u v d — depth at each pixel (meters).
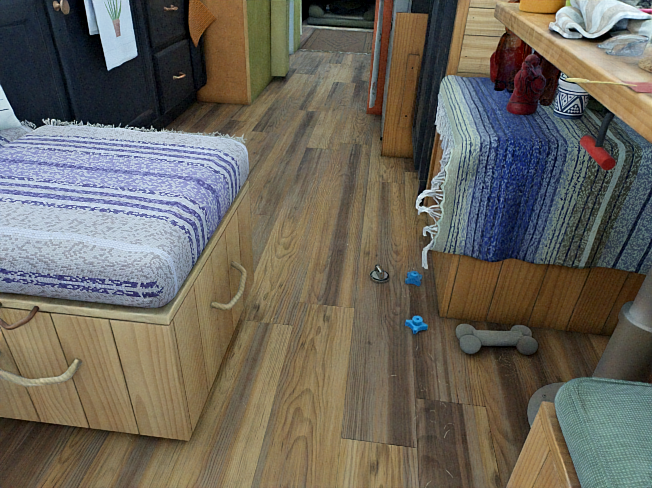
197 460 0.915
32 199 0.771
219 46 2.631
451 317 1.280
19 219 0.722
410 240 1.608
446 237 1.143
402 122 2.104
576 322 1.240
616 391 0.499
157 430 0.874
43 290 0.710
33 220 0.722
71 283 0.695
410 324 1.242
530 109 1.125
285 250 1.528
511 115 1.132
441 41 1.517
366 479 0.897
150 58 2.055
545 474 0.525
